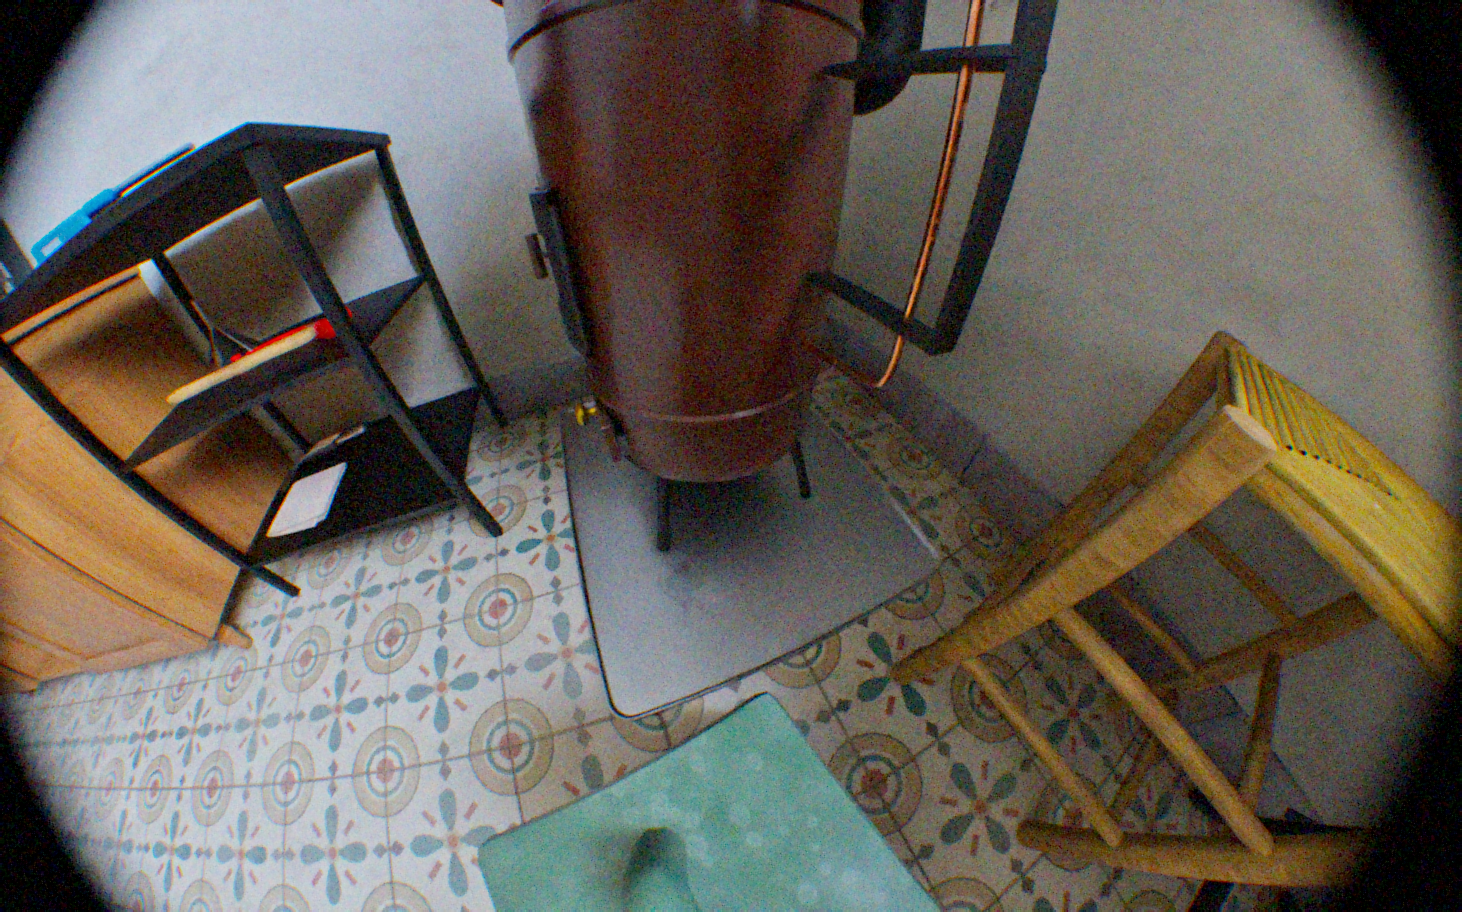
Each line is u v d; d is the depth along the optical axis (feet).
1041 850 0.663
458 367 2.171
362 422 2.044
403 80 1.011
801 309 1.049
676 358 1.038
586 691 1.297
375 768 0.935
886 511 1.914
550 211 0.778
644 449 1.392
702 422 1.205
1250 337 0.568
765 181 0.719
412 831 0.798
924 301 1.947
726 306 0.929
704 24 0.460
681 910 0.216
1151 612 1.008
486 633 1.445
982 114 1.144
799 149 0.695
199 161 0.351
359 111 1.000
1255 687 0.563
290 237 0.627
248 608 1.314
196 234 0.841
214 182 0.478
